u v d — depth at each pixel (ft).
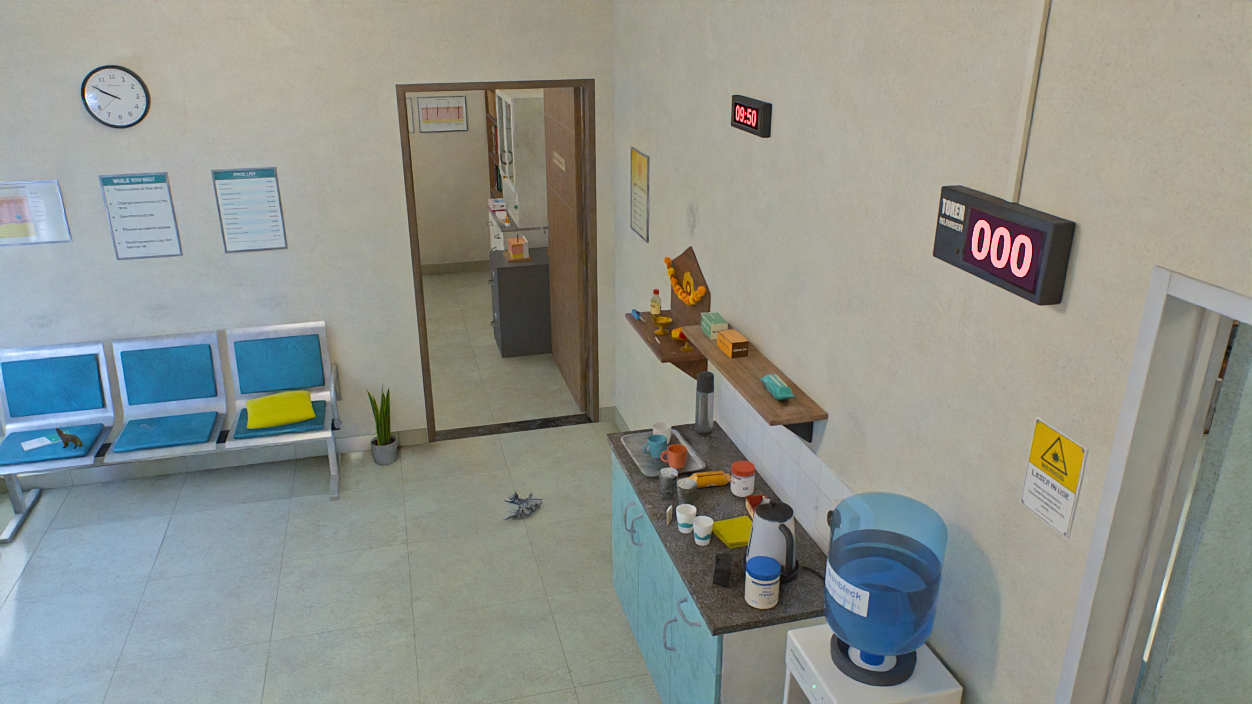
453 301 26.326
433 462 17.331
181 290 15.855
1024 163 6.141
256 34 14.698
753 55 10.317
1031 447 6.338
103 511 15.762
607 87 16.431
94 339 15.788
